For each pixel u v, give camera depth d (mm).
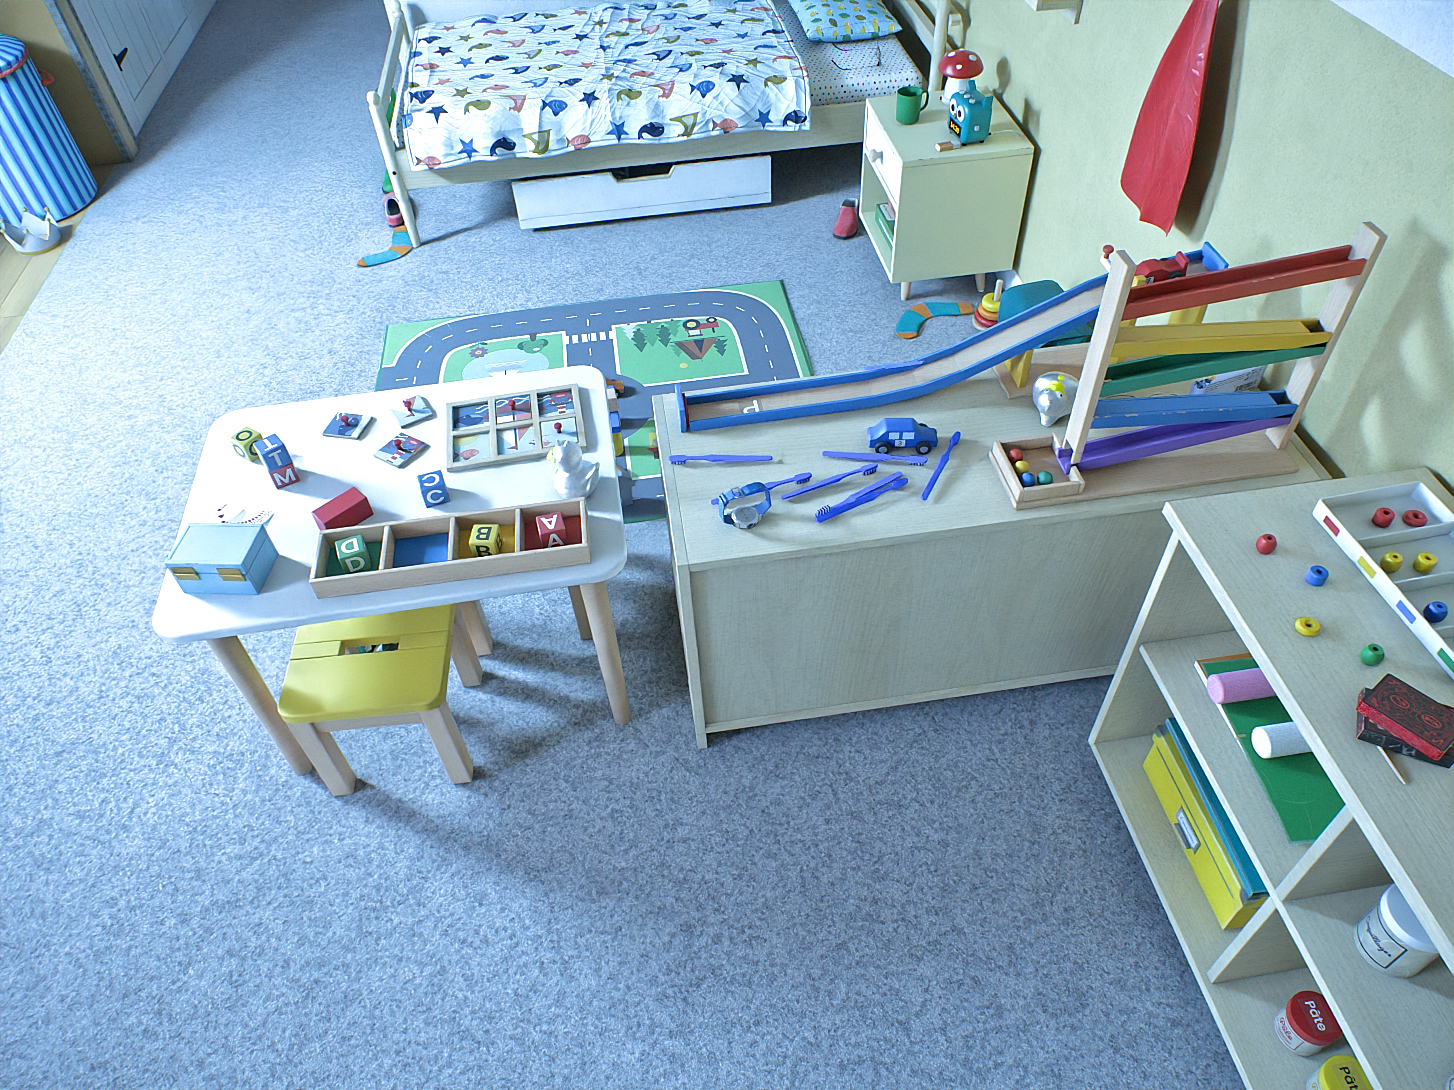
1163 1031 1502
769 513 1562
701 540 1528
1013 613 1716
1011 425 1682
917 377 1743
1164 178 1889
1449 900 982
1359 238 1361
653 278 2978
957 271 2749
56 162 3284
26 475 2479
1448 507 1341
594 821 1775
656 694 1956
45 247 3216
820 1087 1468
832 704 1838
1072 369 1766
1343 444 1576
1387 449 1484
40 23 3296
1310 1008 1396
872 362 2655
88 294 3044
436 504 1651
